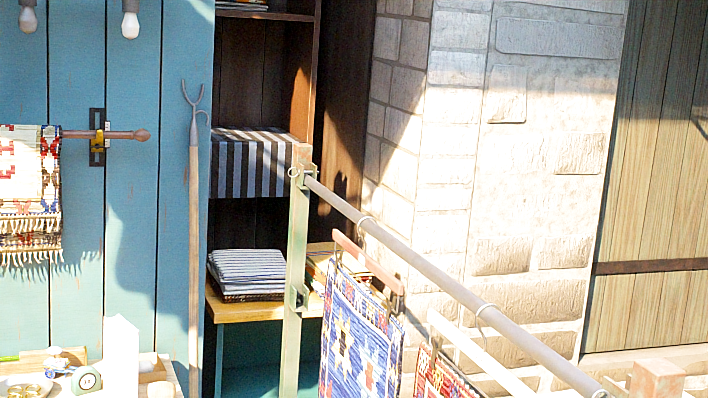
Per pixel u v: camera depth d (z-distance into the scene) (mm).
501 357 2902
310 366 3156
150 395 2095
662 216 3108
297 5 3471
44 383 2201
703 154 3105
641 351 3213
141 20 2247
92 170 2295
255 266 2767
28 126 2134
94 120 2262
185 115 2347
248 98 3658
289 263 2166
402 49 2729
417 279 2721
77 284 2354
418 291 2733
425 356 1461
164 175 2366
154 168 2352
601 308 3116
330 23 3347
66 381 2243
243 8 3229
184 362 2519
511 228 2800
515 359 2926
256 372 3072
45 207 2172
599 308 3108
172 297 2459
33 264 2299
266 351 3129
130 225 2366
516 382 1179
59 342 2375
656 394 894
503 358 2906
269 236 3842
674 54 2955
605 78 2789
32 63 2179
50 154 2140
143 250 2396
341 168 3247
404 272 2733
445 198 2686
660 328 3233
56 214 2186
